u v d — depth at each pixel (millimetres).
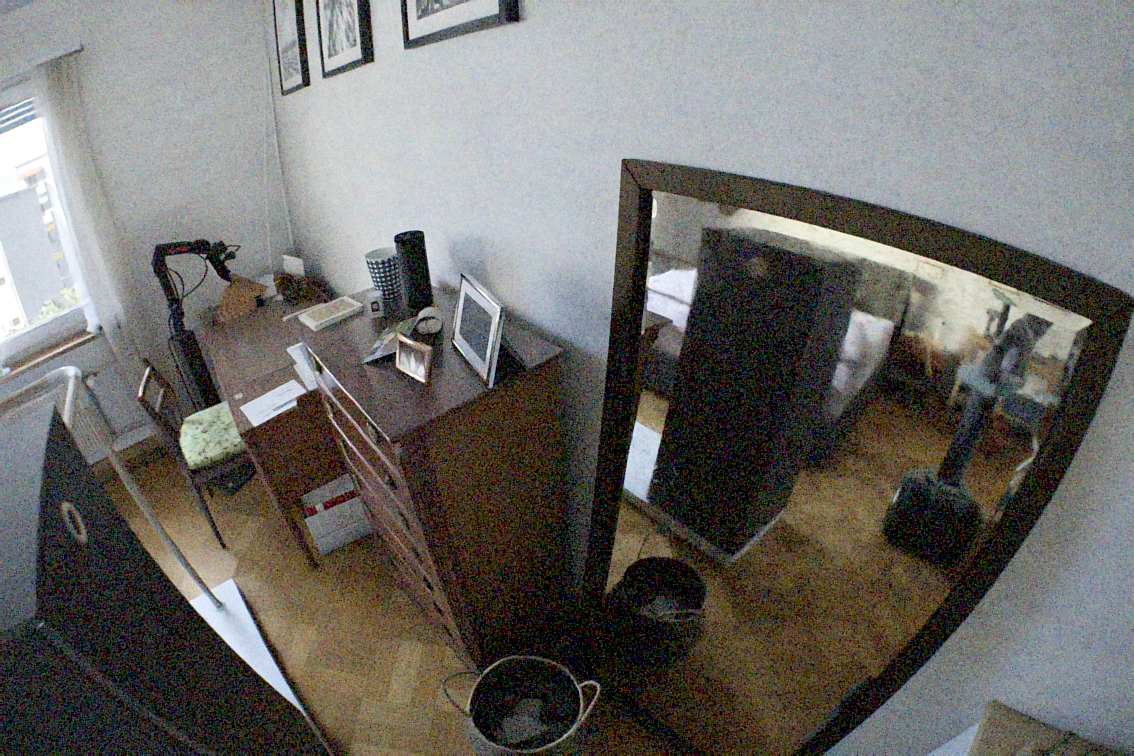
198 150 2137
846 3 428
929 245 445
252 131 2315
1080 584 349
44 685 231
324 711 1207
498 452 1010
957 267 425
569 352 1098
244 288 2270
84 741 259
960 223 432
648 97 707
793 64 519
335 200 1938
